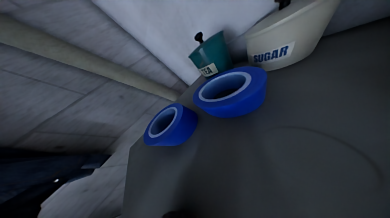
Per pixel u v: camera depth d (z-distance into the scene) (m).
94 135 0.341
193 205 0.074
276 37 0.092
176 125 0.108
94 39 0.276
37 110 0.244
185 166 0.103
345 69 0.080
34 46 0.184
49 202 0.310
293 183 0.054
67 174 0.229
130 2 0.207
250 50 0.124
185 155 0.115
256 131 0.086
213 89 0.161
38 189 0.227
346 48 0.093
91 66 0.242
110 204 0.463
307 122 0.069
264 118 0.090
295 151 0.062
